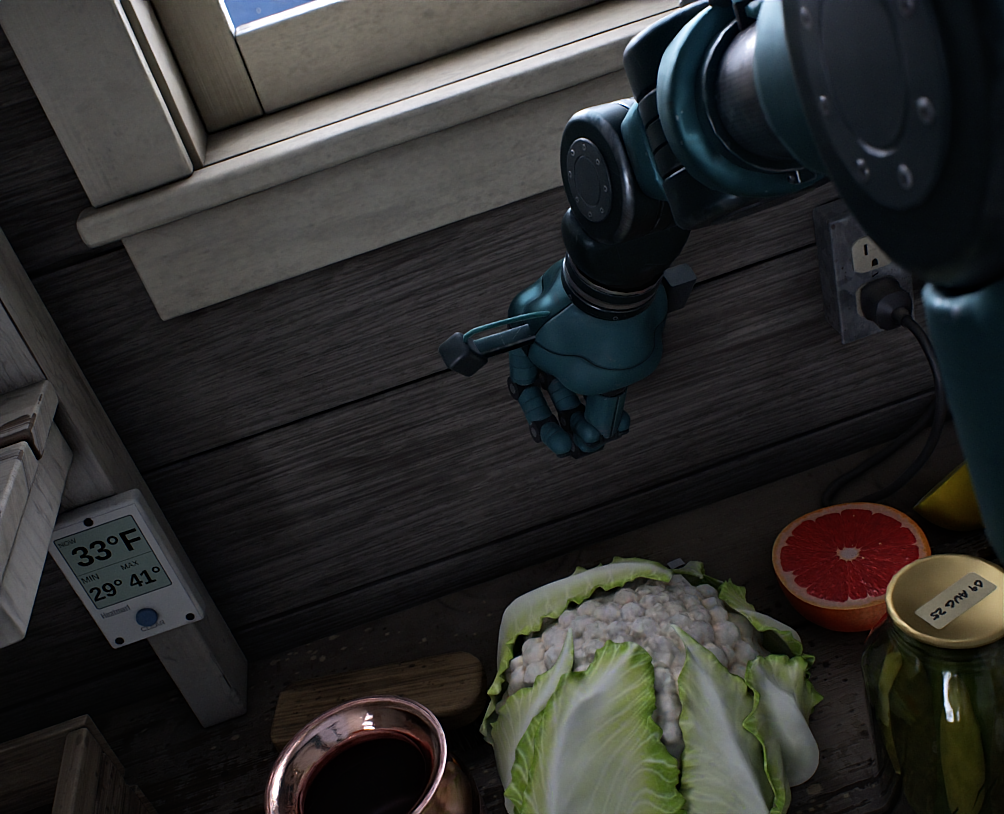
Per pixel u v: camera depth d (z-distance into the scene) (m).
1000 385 0.224
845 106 0.245
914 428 0.921
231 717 0.863
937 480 0.873
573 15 0.792
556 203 0.796
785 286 0.869
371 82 0.790
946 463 0.886
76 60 0.668
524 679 0.657
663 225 0.570
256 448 0.852
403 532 0.920
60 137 0.689
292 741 0.681
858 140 0.245
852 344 0.910
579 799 0.601
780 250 0.851
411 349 0.834
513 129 0.746
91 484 0.733
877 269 0.829
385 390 0.854
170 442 0.835
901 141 0.224
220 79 0.774
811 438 0.953
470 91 0.714
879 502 0.870
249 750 0.835
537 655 0.664
